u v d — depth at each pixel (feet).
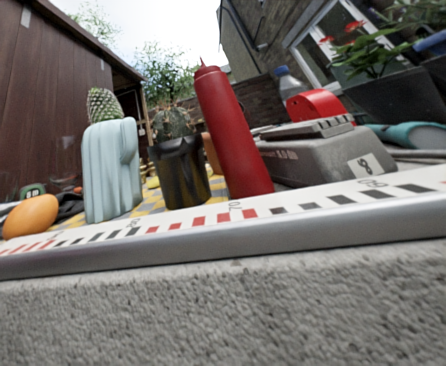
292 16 7.718
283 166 0.568
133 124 0.810
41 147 2.631
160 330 0.305
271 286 0.279
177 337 0.295
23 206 0.690
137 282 0.340
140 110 8.261
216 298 0.295
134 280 0.344
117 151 0.780
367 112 0.997
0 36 2.583
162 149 0.621
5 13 2.778
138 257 0.365
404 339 0.224
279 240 0.302
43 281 0.408
